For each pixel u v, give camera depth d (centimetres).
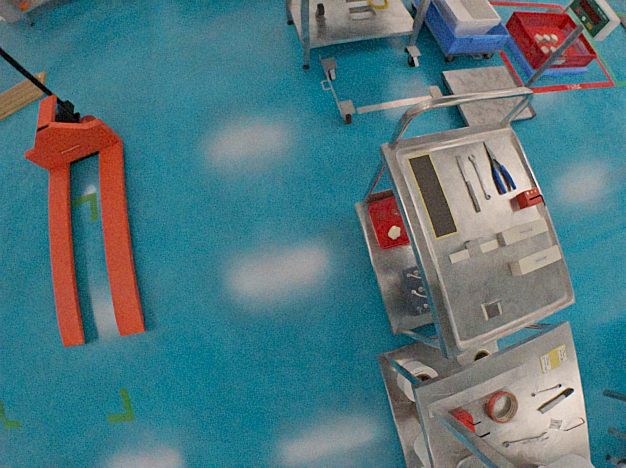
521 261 70.5
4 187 163.4
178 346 143.8
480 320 72.1
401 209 80.6
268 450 133.1
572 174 161.7
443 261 75.3
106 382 139.2
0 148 170.1
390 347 143.4
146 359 142.2
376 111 169.1
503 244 74.8
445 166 80.6
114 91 175.6
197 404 137.9
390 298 128.7
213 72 176.2
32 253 153.7
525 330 143.4
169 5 191.9
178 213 157.7
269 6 188.3
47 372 139.2
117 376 140.0
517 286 73.7
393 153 81.7
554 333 76.8
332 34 157.8
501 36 151.8
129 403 137.1
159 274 151.2
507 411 72.6
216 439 134.1
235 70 176.1
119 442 132.3
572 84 176.7
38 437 130.3
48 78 181.5
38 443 129.5
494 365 75.6
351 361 142.3
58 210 150.2
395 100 170.7
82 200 160.1
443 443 71.4
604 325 142.0
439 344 80.6
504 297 73.2
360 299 148.3
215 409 137.4
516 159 81.2
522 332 143.2
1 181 164.4
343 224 155.8
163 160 164.1
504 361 75.7
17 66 103.6
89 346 143.1
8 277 150.6
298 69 175.6
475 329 71.7
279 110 169.5
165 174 162.4
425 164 80.5
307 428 135.6
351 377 140.7
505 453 69.8
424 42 180.9
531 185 79.0
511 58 179.8
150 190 160.6
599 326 142.1
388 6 163.4
